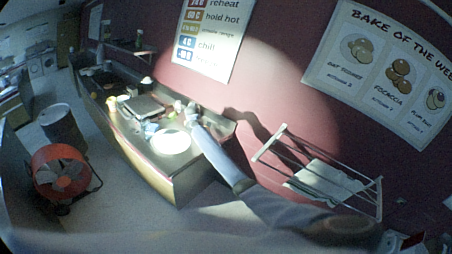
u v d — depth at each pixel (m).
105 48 1.955
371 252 0.107
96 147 1.643
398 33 0.396
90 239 0.086
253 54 0.884
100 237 0.117
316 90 0.803
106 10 1.505
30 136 1.170
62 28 2.198
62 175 0.837
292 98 0.900
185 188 1.116
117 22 1.457
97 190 1.182
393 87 0.548
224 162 0.703
